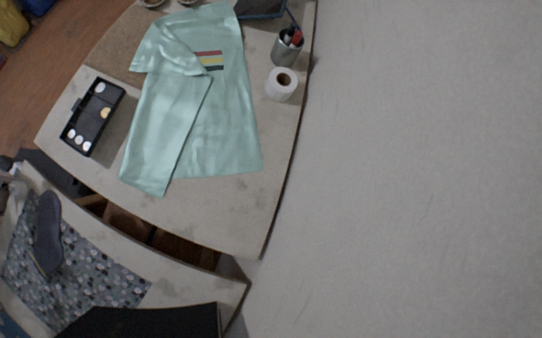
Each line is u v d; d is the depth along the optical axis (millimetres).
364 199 173
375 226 135
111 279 275
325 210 237
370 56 275
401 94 180
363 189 183
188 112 502
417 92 154
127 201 384
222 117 506
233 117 508
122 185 402
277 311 174
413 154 133
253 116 510
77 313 187
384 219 129
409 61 179
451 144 94
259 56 614
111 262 299
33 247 263
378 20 273
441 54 130
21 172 366
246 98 536
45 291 196
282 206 404
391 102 194
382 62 237
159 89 528
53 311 164
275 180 433
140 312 224
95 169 412
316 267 178
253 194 415
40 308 153
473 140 73
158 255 327
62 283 231
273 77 509
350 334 59
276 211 424
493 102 62
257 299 248
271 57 599
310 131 437
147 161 434
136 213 372
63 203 353
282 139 486
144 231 894
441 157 99
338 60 409
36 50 1472
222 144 471
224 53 605
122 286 270
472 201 53
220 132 486
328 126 352
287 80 528
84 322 140
